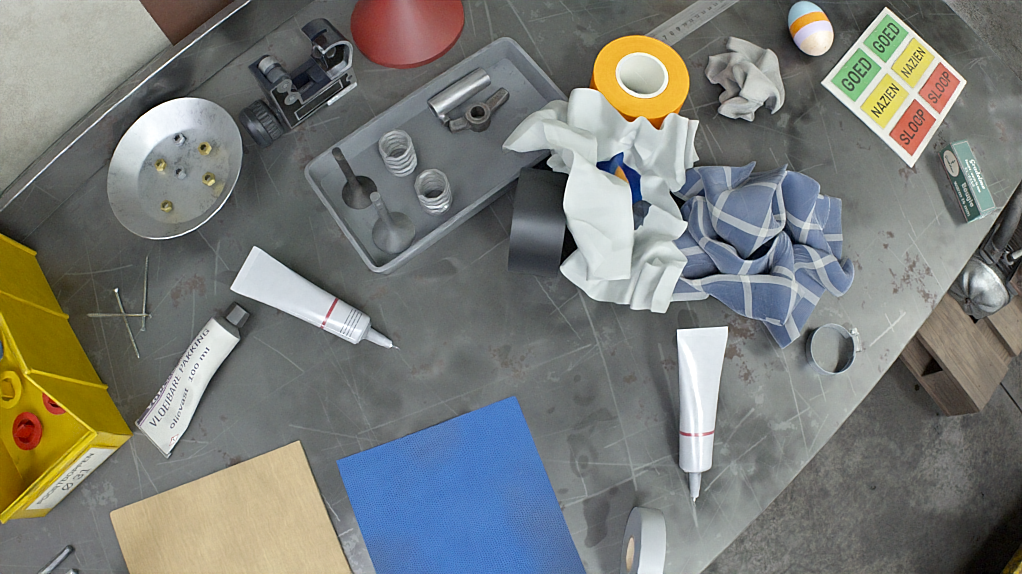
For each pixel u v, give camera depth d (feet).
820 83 2.099
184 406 1.779
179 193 1.962
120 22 1.897
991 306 3.592
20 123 1.862
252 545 1.698
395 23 2.009
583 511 1.743
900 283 1.907
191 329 1.882
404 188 1.986
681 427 1.708
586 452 1.786
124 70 2.068
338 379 1.843
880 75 2.103
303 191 1.997
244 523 1.716
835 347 1.856
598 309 1.894
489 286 1.914
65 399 1.550
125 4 1.857
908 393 4.570
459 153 2.016
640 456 1.781
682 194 1.944
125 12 1.881
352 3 2.187
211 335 1.769
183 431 1.784
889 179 2.003
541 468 1.771
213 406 1.821
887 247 1.939
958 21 2.197
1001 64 2.147
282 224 1.969
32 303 1.698
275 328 1.883
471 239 1.952
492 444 1.790
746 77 1.944
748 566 4.262
